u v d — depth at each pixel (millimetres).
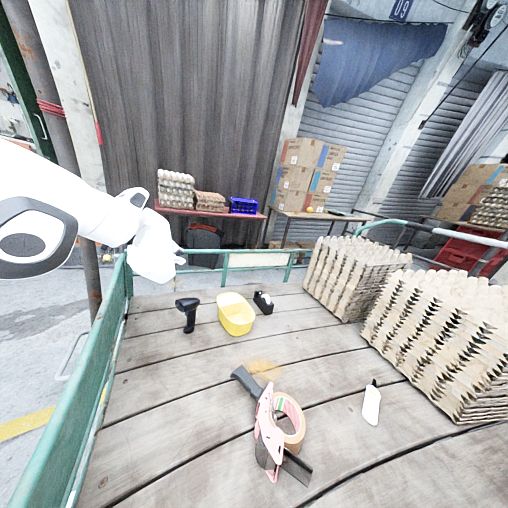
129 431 549
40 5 1814
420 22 2766
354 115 3237
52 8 1830
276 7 2155
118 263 785
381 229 4591
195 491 485
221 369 704
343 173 3606
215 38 2134
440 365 722
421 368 816
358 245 1090
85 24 1869
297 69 2343
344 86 2504
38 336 1452
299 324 968
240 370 663
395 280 820
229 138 2475
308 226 3835
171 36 1980
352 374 789
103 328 582
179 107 2155
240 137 2466
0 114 3600
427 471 607
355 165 3639
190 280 2233
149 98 2044
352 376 782
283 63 2363
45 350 1372
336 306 1090
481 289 793
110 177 2213
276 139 2623
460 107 3880
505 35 3459
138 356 709
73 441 456
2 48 2018
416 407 742
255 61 2288
